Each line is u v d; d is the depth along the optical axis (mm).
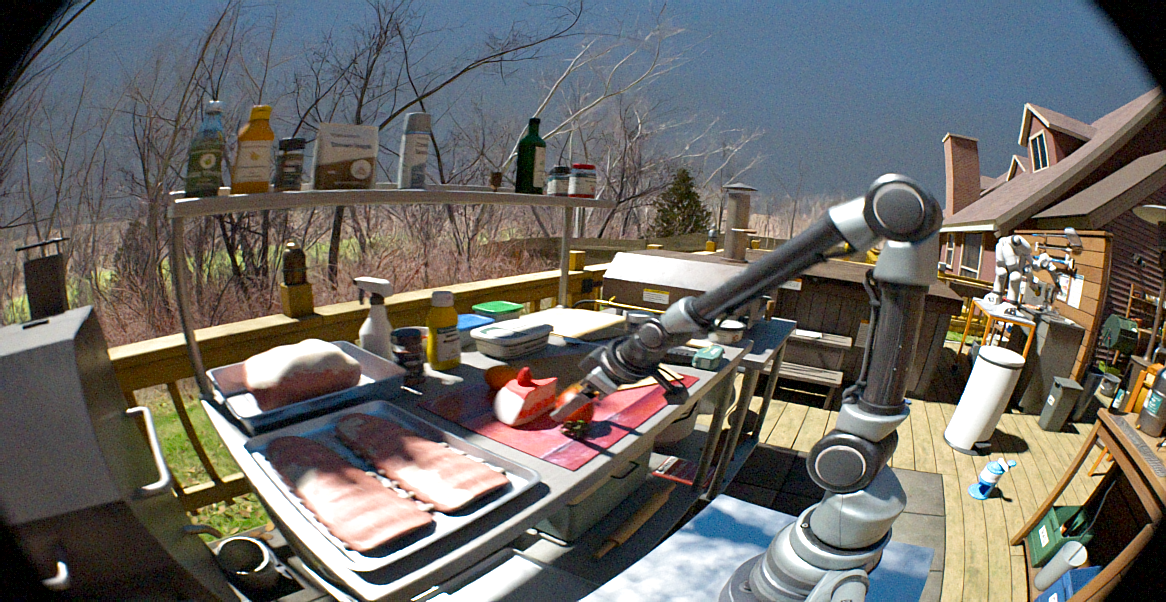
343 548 322
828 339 2621
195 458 1707
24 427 101
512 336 973
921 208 242
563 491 495
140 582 141
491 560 945
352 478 432
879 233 277
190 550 302
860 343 2664
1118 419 454
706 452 1277
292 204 567
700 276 1452
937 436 1886
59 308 313
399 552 323
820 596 239
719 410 1229
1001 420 1906
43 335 186
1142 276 1671
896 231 264
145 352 731
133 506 194
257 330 1050
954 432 1750
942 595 657
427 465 485
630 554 1009
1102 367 2179
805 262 354
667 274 1508
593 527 1140
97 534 122
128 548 152
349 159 710
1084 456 578
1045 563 441
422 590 310
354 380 688
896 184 255
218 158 479
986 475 1184
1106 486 432
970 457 1564
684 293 1452
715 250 4294
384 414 657
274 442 478
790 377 2507
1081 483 830
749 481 1698
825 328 2796
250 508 1459
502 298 1938
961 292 3712
